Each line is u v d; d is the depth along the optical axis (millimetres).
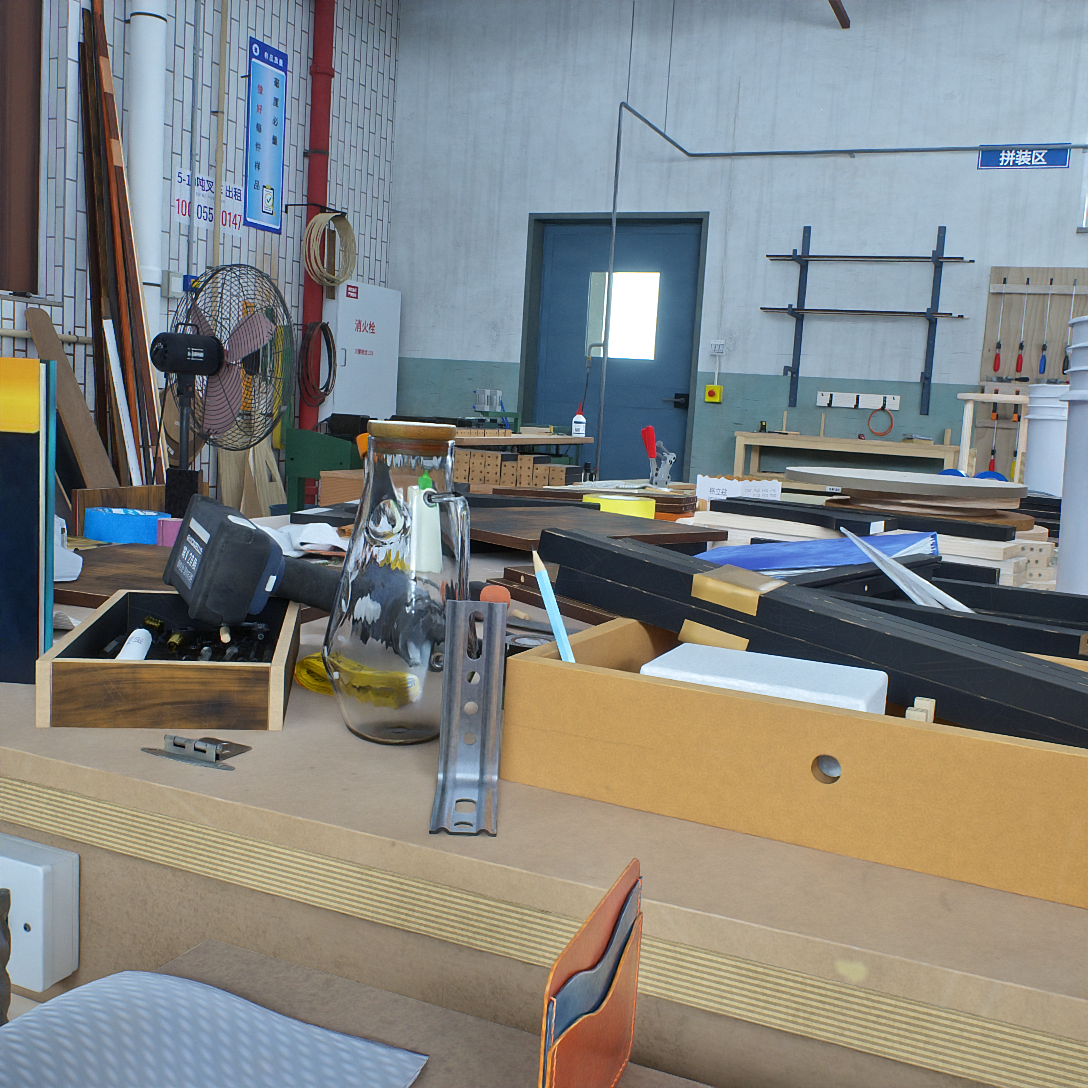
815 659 774
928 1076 554
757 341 6774
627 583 830
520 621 1167
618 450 7383
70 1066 342
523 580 1342
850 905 541
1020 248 6171
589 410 7438
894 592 1320
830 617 767
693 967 530
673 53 6821
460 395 7574
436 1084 379
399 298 7495
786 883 563
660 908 533
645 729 647
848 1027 504
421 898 586
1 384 808
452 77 7399
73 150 5175
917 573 1262
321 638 1054
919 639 752
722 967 525
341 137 7056
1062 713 708
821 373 6644
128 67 5421
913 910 540
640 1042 612
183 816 641
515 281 7349
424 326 7635
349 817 614
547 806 650
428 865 580
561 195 7176
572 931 553
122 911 752
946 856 580
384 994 435
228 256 6218
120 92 5392
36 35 5053
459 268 7497
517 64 7215
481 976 648
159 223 5418
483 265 7427
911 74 6310
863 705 617
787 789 614
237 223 6254
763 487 2626
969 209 6255
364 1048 390
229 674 751
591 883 549
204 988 402
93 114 5175
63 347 5246
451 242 7503
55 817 683
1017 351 6206
